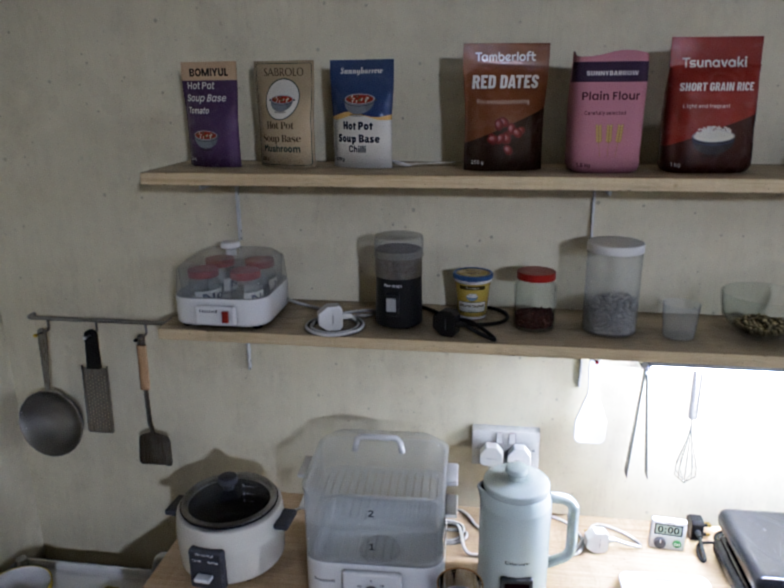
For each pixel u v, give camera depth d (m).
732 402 1.428
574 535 1.279
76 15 1.391
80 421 1.640
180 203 1.477
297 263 1.478
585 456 1.511
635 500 1.525
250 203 1.454
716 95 1.123
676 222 1.339
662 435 1.471
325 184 1.194
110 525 1.759
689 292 1.375
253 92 1.385
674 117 1.147
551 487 1.546
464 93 1.198
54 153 1.485
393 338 1.264
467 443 1.544
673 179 1.109
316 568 1.269
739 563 1.264
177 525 1.339
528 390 1.486
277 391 1.576
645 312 1.394
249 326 1.308
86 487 1.735
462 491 1.582
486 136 1.200
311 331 1.288
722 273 1.354
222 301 1.298
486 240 1.404
